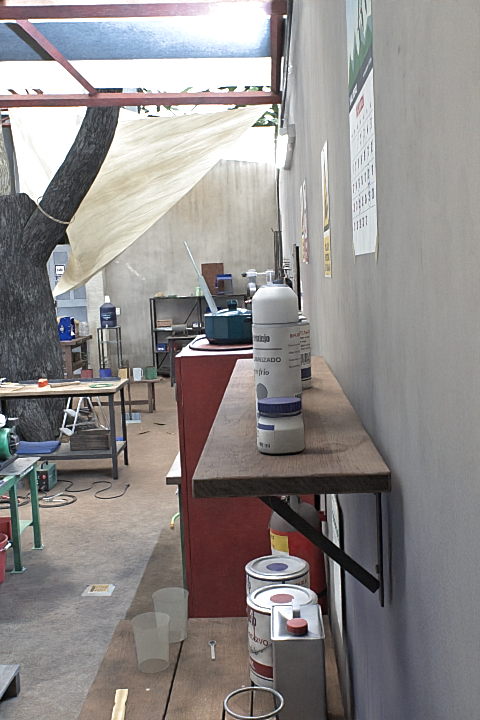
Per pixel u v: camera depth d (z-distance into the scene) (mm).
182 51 5158
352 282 1349
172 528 5850
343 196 1449
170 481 3821
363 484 886
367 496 1250
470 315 550
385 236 940
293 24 3421
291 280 4342
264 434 984
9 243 9092
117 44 5007
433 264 668
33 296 9176
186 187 9134
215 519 2780
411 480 825
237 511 2774
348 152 1328
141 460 8083
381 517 999
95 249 10163
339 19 1390
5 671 3580
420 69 690
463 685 619
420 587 796
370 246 1079
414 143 732
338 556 1017
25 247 9141
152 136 9386
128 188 9643
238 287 14687
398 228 843
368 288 1128
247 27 4665
